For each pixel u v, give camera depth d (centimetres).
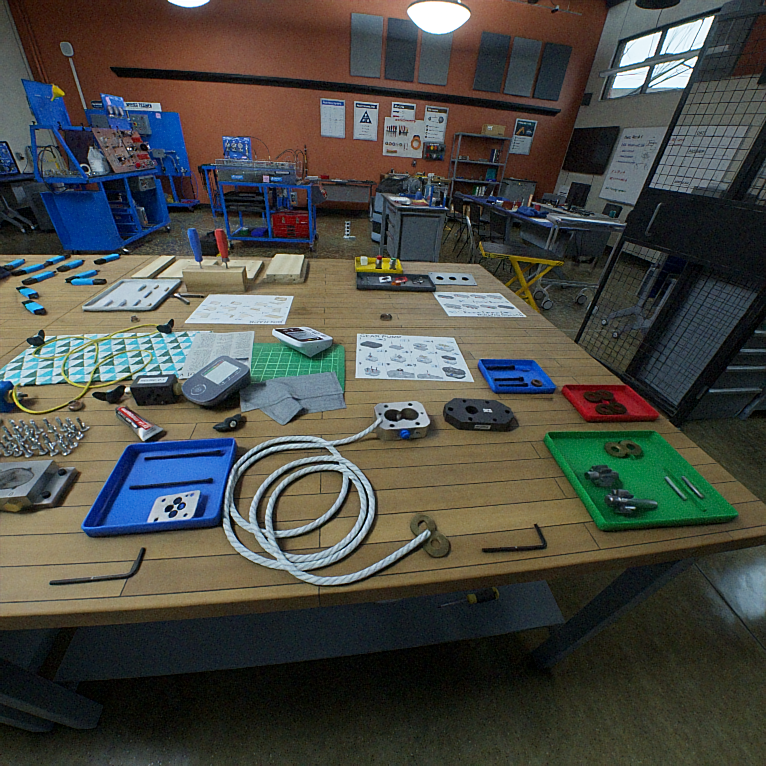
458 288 129.1
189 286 108.1
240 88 624.7
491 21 608.8
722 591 125.1
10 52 516.4
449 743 87.9
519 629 94.2
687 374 206.6
